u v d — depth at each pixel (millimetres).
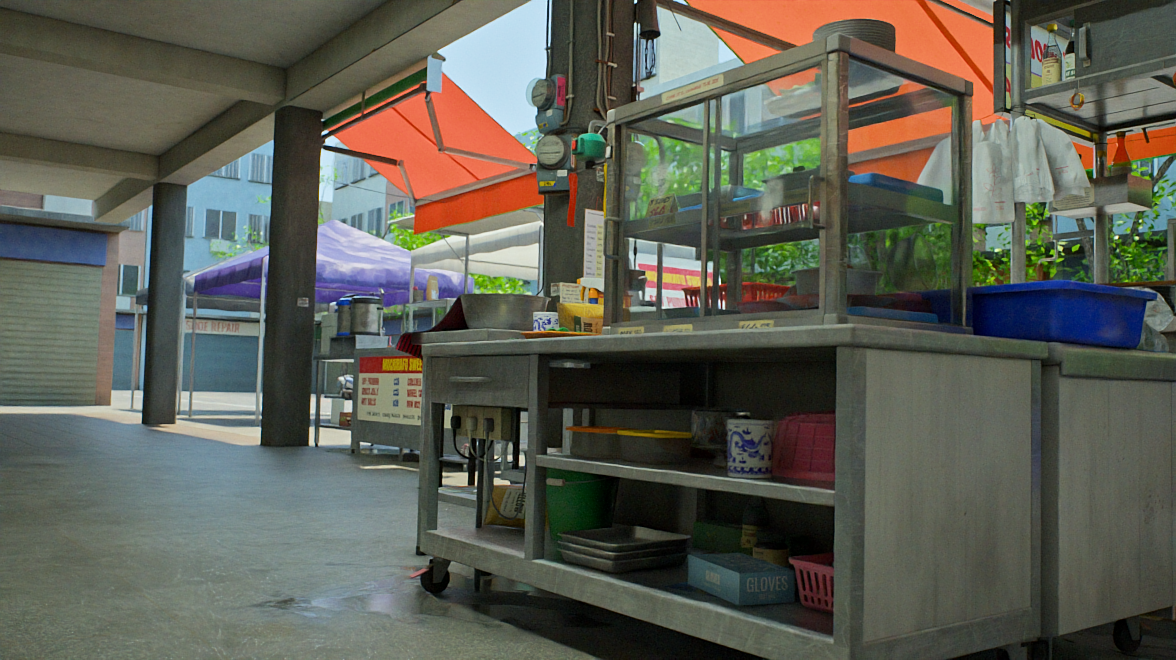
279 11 7459
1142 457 2145
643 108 2275
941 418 1732
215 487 5218
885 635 1620
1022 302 2009
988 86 5362
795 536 2308
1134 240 15490
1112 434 2066
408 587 2769
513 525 2764
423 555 3298
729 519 2573
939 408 1730
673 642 2234
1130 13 3400
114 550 3232
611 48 5258
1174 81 3248
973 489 1785
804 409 2393
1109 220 15437
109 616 2336
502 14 6540
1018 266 3679
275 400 8657
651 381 2568
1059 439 1935
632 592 1992
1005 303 2042
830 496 1612
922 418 1699
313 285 8886
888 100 2191
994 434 1832
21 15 7566
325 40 8072
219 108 10164
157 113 10408
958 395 1766
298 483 5539
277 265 8741
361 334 8223
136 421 12913
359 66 7683
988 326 2080
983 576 1797
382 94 8105
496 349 2434
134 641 2120
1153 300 2123
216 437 9778
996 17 3776
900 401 1663
